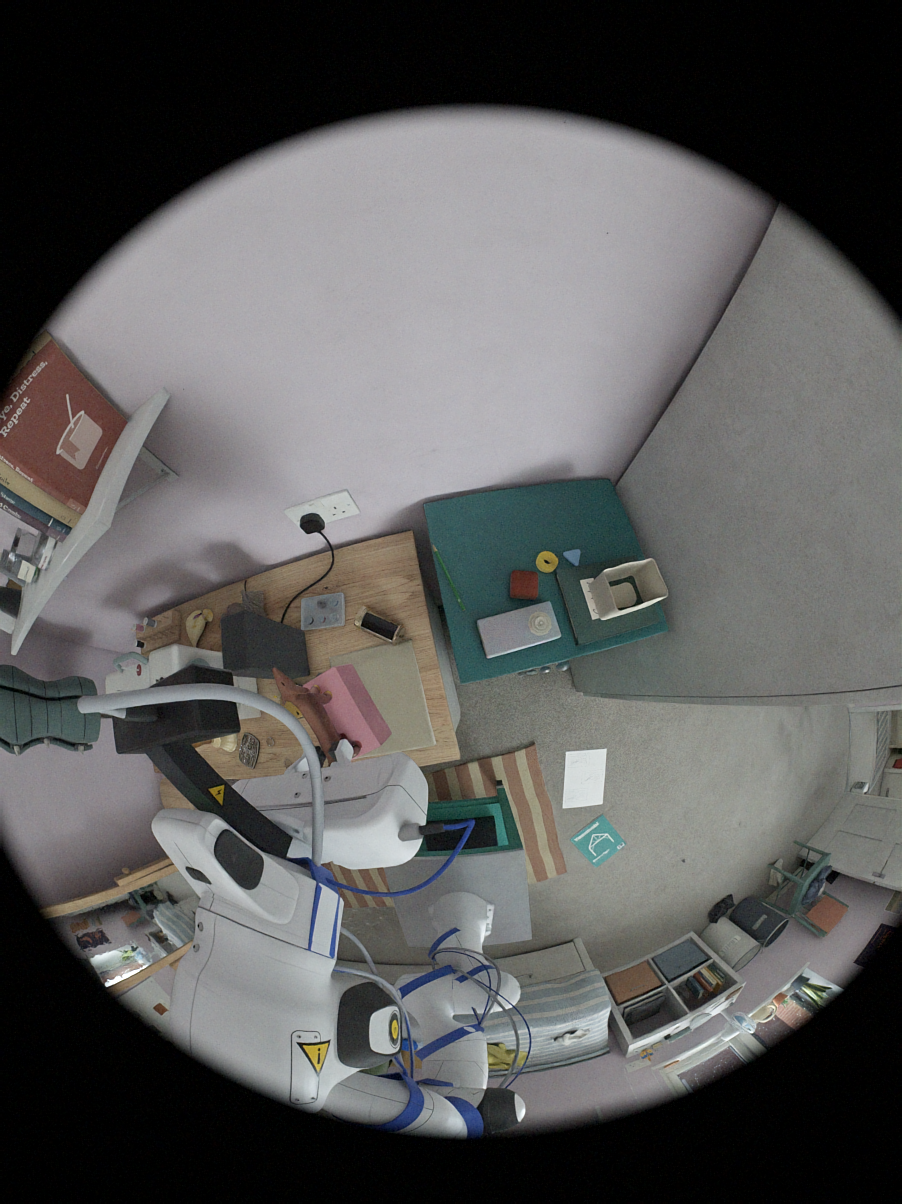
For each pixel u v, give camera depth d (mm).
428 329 252
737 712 1327
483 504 618
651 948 964
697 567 477
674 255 110
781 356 134
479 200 79
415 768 197
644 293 188
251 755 583
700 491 411
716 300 157
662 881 1114
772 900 869
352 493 546
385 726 338
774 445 226
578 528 609
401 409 378
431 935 574
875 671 131
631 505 640
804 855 926
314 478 468
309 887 107
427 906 603
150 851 568
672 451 442
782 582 287
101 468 129
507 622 537
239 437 311
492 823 967
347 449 428
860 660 157
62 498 81
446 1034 150
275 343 200
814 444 161
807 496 204
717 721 1320
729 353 211
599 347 297
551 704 1355
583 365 334
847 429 101
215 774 112
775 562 293
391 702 629
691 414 354
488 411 419
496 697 1362
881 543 107
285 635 566
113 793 524
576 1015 445
